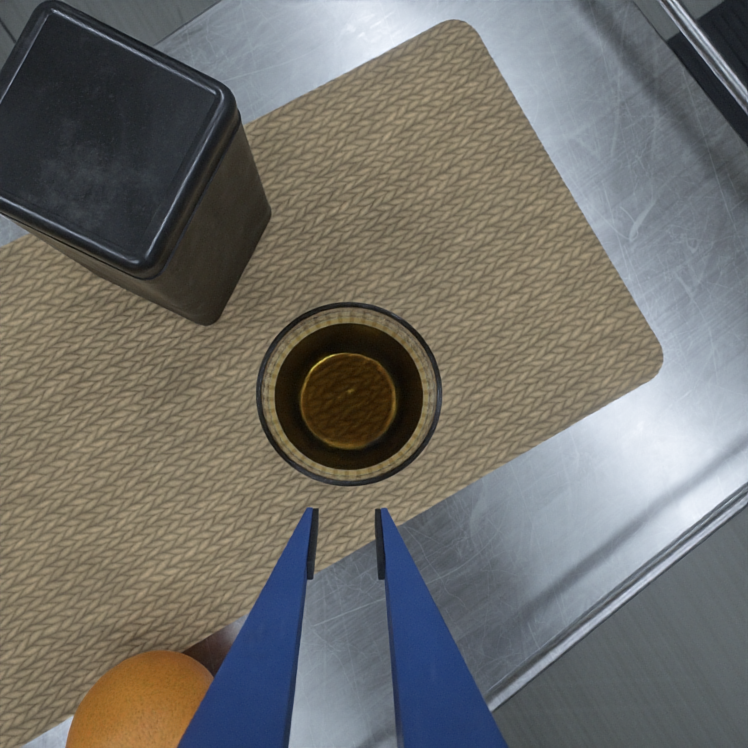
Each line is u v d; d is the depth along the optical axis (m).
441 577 0.368
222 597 0.359
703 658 1.187
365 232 0.379
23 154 0.243
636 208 0.390
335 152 0.382
